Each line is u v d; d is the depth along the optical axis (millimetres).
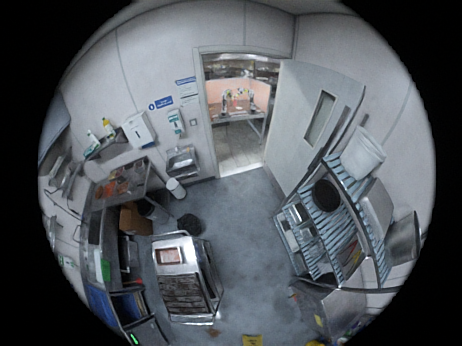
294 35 560
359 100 389
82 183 758
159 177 1631
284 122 1332
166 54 541
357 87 345
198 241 1126
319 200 804
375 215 276
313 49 520
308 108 889
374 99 294
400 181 227
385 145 331
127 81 541
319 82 633
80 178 719
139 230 1211
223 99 1825
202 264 971
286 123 1301
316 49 493
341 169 524
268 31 548
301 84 828
